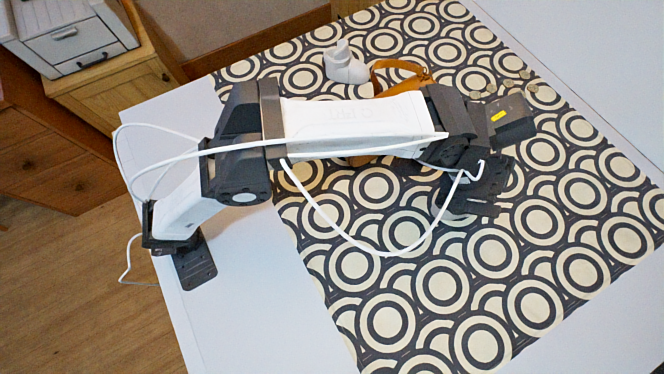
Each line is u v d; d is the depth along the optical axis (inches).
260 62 30.90
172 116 28.39
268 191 12.85
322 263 22.94
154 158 26.64
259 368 20.29
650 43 22.39
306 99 29.01
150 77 49.50
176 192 15.89
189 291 22.25
